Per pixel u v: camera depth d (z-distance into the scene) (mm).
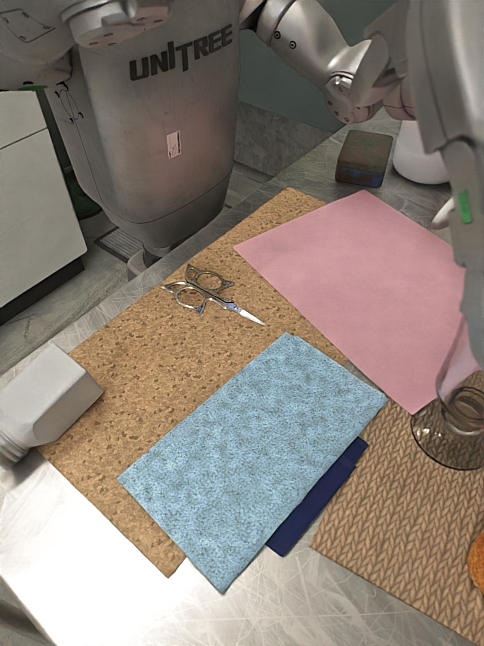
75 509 356
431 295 499
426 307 488
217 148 559
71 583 322
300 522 343
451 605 307
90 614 309
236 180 2230
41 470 377
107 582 322
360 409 398
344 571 325
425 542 333
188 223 600
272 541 335
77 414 393
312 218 588
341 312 482
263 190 635
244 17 528
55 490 366
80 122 472
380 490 359
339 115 535
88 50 401
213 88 493
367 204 610
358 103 258
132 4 237
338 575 323
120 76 422
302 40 508
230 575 318
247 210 606
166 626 304
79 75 419
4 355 1554
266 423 386
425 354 444
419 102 163
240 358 446
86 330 474
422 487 360
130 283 519
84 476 371
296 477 357
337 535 338
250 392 407
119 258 1866
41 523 349
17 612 601
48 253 1603
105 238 1945
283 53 531
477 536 335
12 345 1581
